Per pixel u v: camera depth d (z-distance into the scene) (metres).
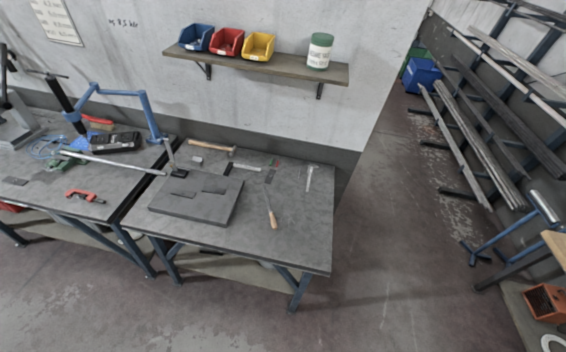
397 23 0.965
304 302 1.747
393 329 1.673
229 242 1.098
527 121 2.380
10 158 1.341
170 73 1.318
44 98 1.636
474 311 1.804
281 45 1.107
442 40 4.380
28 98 1.666
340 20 0.996
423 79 4.148
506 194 2.171
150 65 1.308
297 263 1.056
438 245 2.182
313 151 1.498
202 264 1.658
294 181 1.404
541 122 2.237
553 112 1.651
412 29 0.969
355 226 2.251
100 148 1.400
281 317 1.666
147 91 1.430
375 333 1.647
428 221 2.366
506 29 2.897
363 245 2.117
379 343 1.608
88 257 1.841
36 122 1.488
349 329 1.650
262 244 1.105
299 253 1.090
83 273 1.757
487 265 2.083
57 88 0.995
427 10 5.308
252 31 1.090
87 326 1.537
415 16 0.938
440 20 4.612
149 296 1.688
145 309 1.630
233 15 1.060
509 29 2.850
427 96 3.507
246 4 1.022
